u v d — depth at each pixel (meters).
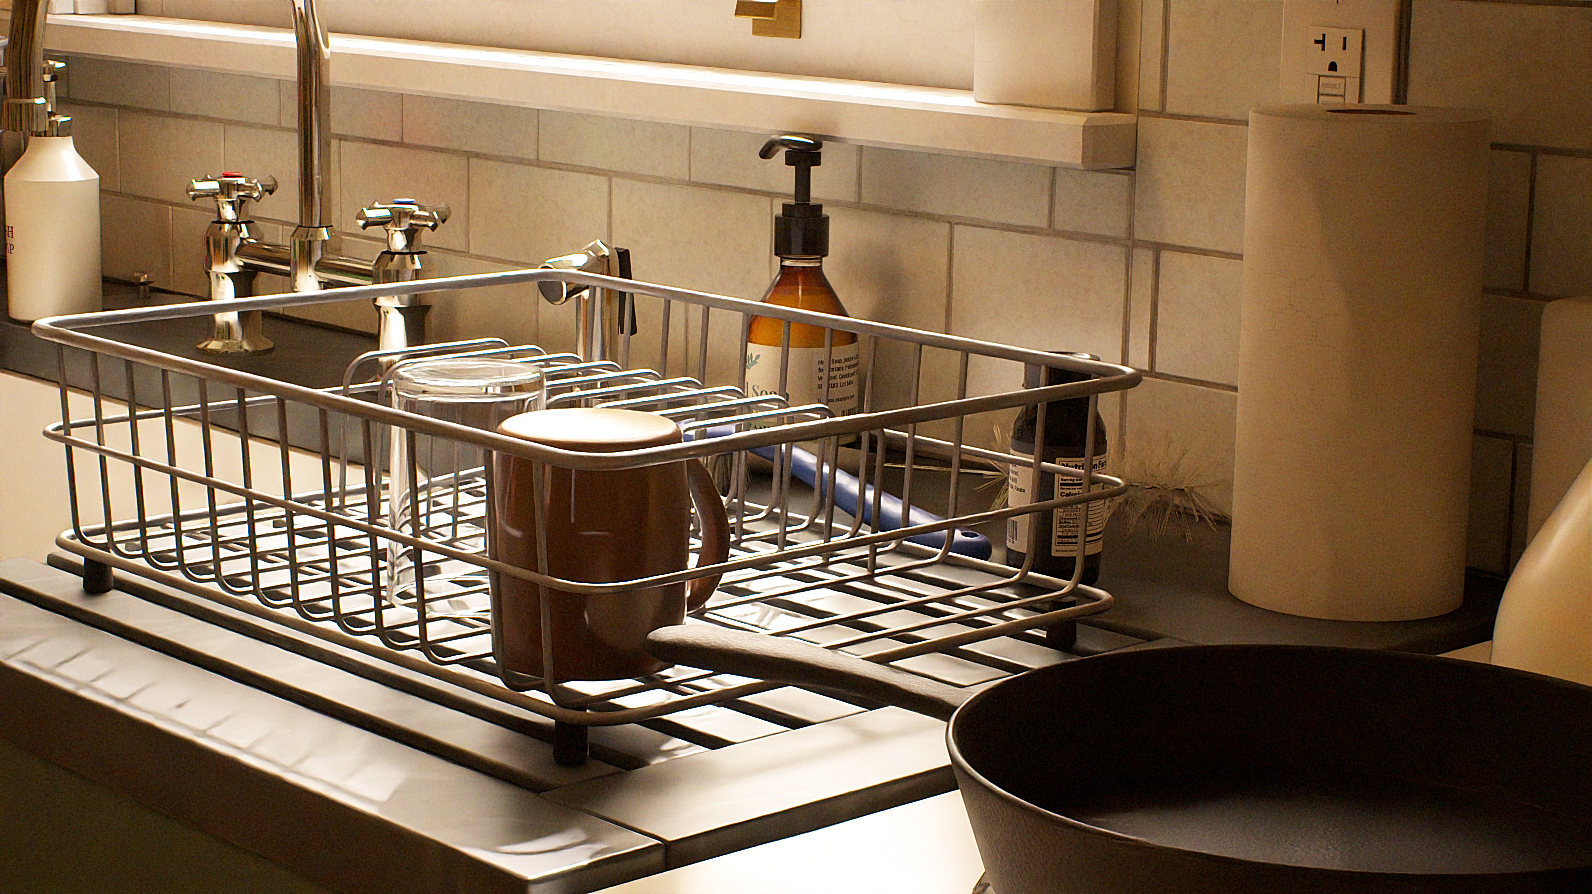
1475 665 1.084
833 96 1.712
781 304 1.711
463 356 1.472
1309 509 1.375
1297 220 1.357
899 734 1.185
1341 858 0.999
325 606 1.373
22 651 1.285
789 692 1.243
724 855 1.055
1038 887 0.923
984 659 1.309
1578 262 1.407
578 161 1.943
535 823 1.067
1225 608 1.398
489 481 1.132
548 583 1.113
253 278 2.055
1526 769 1.064
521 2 2.056
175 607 1.383
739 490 1.415
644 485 1.159
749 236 1.830
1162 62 1.578
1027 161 1.608
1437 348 1.360
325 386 1.942
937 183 1.708
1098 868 0.893
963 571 1.462
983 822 0.945
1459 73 1.443
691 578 1.129
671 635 1.079
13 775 1.324
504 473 1.167
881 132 1.684
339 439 1.882
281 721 1.188
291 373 1.989
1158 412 1.607
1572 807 1.047
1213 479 1.585
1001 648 1.319
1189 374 1.588
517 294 2.007
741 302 1.484
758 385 1.715
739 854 1.053
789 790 1.111
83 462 2.108
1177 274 1.586
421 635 1.185
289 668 1.266
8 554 2.203
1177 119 1.576
